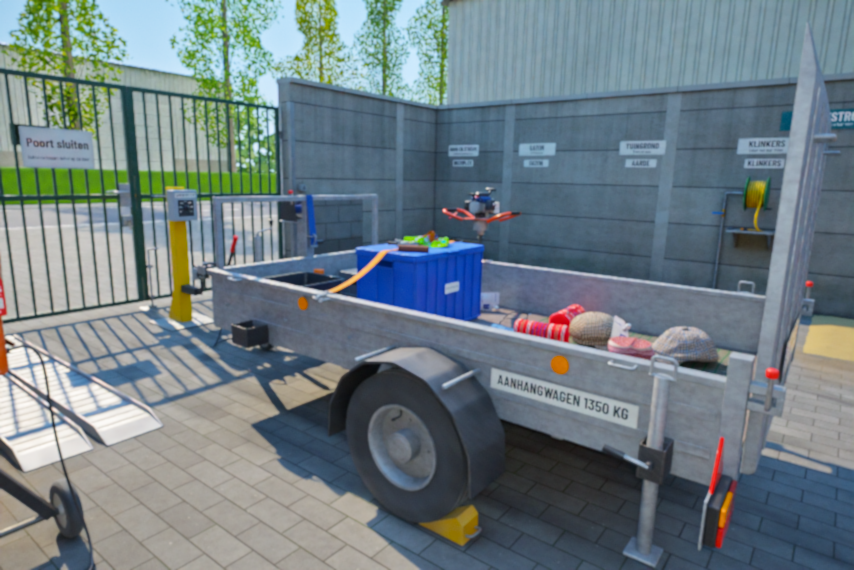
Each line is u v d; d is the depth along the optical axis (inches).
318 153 240.96
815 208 85.30
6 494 82.06
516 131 275.33
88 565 67.67
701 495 85.78
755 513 81.38
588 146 253.90
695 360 90.79
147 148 188.25
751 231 211.99
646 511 60.11
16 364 132.77
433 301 105.64
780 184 210.15
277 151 230.24
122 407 109.88
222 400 117.76
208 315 187.92
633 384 62.50
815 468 94.74
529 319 120.39
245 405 115.47
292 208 133.17
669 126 231.31
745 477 91.33
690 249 233.20
